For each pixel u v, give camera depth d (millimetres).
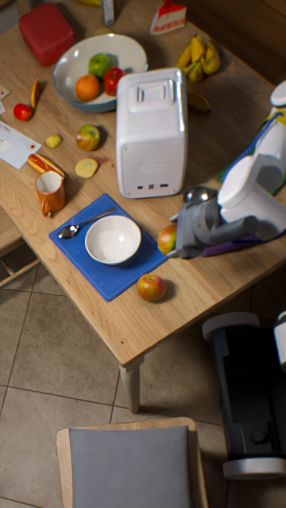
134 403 1871
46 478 2045
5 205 1612
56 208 1536
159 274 1397
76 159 1600
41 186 1537
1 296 2382
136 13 1739
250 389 1775
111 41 1638
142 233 1446
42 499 2022
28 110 1668
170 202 1463
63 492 1565
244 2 2010
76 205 1543
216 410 1963
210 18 2028
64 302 2287
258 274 1325
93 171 1553
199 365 2037
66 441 1616
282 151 954
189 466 1455
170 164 1334
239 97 1520
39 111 1706
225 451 1906
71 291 1450
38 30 1730
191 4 2078
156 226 1449
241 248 1361
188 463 1457
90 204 1524
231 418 1761
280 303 2036
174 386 2035
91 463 1485
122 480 1440
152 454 1451
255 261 1339
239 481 1860
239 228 905
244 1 2012
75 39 1773
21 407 2173
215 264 1365
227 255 1365
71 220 1522
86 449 1509
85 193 1549
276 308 2033
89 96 1611
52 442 2088
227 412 1778
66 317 2259
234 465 1728
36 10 1765
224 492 1860
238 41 1955
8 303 2360
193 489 1472
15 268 2413
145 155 1312
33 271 2382
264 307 2047
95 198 1533
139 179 1400
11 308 2347
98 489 1453
